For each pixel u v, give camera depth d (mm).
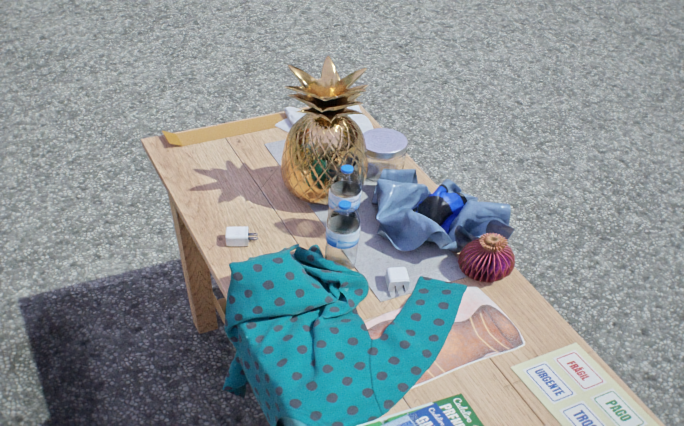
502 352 1126
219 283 1214
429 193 1323
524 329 1163
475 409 1052
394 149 1356
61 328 1985
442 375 1091
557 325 1172
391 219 1265
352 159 1257
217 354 1943
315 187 1282
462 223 1266
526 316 1183
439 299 1183
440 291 1202
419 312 1161
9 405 1806
